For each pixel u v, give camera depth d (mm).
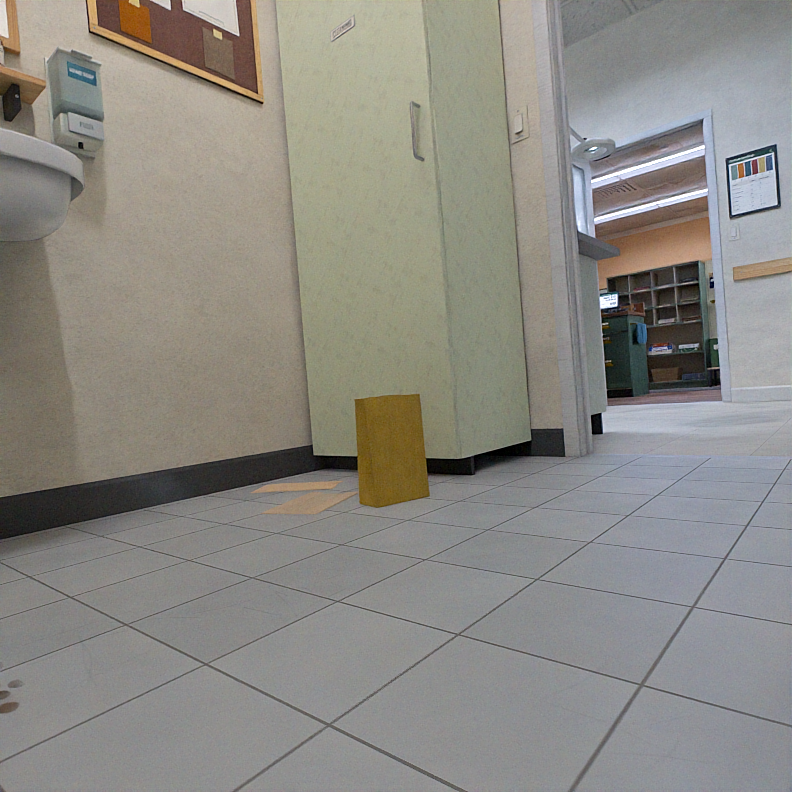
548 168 1904
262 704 516
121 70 1616
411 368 1739
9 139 1048
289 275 2057
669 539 913
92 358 1516
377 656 592
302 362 2084
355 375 1901
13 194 1074
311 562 945
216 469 1772
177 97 1748
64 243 1477
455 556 914
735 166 3831
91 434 1505
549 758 412
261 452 1923
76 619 769
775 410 3040
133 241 1619
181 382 1711
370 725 471
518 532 1027
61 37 1497
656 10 4092
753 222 3790
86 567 1026
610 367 5967
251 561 979
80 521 1461
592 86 4428
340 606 739
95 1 1555
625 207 9131
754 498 1139
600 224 10068
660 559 821
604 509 1148
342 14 1829
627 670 525
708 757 400
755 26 3710
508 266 1943
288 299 2048
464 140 1762
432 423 1700
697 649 553
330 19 1866
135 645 668
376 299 1815
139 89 1655
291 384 2039
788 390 3714
